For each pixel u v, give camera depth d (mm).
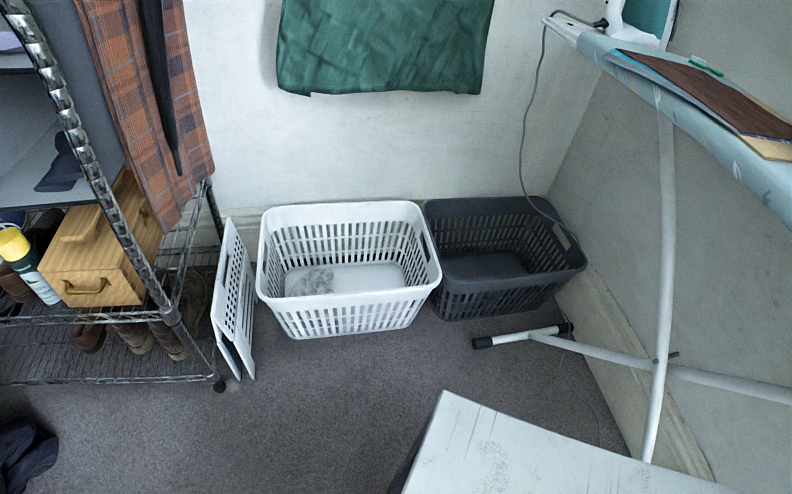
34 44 267
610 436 917
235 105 821
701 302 714
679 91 383
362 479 783
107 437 719
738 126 332
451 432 278
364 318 982
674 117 393
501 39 849
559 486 254
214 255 1121
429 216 1170
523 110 1015
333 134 944
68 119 328
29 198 415
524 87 961
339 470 790
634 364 685
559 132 1099
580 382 1031
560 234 1206
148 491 662
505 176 1186
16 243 454
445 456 264
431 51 772
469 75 804
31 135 496
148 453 722
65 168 432
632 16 631
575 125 1092
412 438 868
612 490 252
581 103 1035
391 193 1134
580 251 1070
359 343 1036
